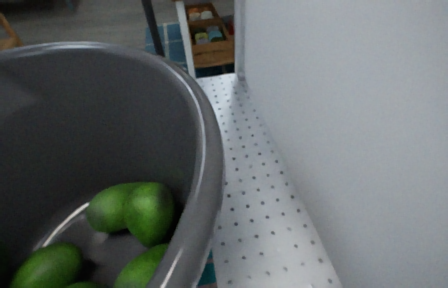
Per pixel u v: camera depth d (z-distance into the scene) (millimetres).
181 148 253
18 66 261
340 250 292
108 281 314
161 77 227
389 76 175
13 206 317
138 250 339
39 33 2918
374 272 233
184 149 242
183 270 104
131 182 394
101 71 270
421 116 155
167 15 3142
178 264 104
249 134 492
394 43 166
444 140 143
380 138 194
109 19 3133
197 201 125
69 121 313
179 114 223
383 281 222
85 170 364
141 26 2932
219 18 2190
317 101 283
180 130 236
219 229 373
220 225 365
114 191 332
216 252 338
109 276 318
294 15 301
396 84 170
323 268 319
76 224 369
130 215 287
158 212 288
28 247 337
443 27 133
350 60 213
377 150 200
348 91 223
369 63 191
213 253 338
